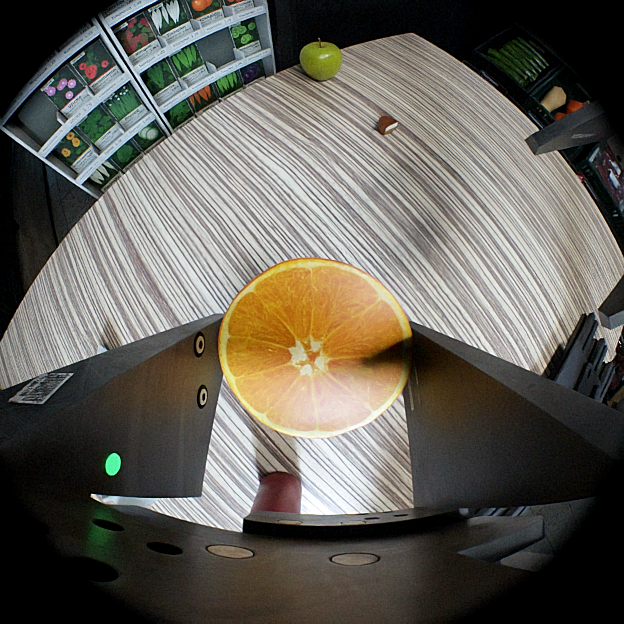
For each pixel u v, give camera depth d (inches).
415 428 3.00
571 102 19.02
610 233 12.41
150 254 12.30
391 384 3.44
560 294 11.74
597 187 21.12
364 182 12.68
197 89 19.21
